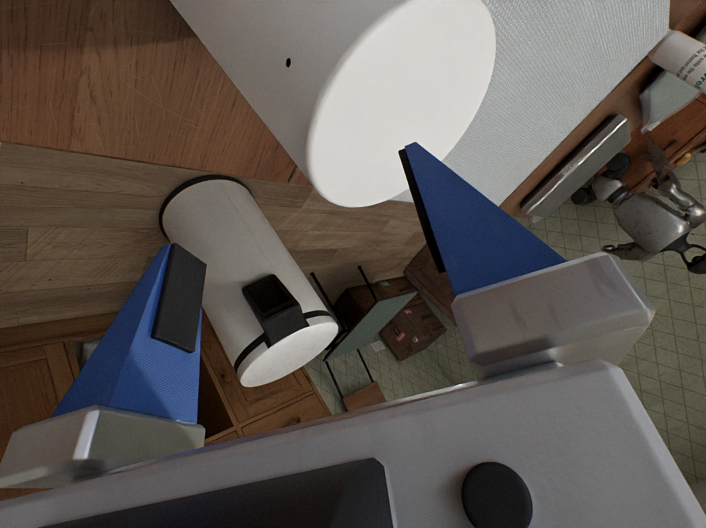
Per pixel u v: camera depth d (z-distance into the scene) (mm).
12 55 205
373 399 2466
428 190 78
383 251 2683
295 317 957
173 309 99
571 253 2592
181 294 104
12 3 190
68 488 52
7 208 966
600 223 2465
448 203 73
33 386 1186
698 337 2198
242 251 1109
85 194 1058
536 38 394
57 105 235
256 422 1525
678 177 2192
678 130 1831
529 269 57
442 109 159
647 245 1758
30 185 955
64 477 73
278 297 1020
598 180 1857
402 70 128
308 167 141
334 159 144
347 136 138
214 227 1145
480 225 66
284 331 965
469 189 73
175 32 241
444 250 66
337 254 2290
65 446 69
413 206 2382
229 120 313
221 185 1253
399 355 3019
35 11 197
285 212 1659
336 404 2392
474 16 127
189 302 106
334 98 120
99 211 1126
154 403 86
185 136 302
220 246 1114
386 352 3061
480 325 51
